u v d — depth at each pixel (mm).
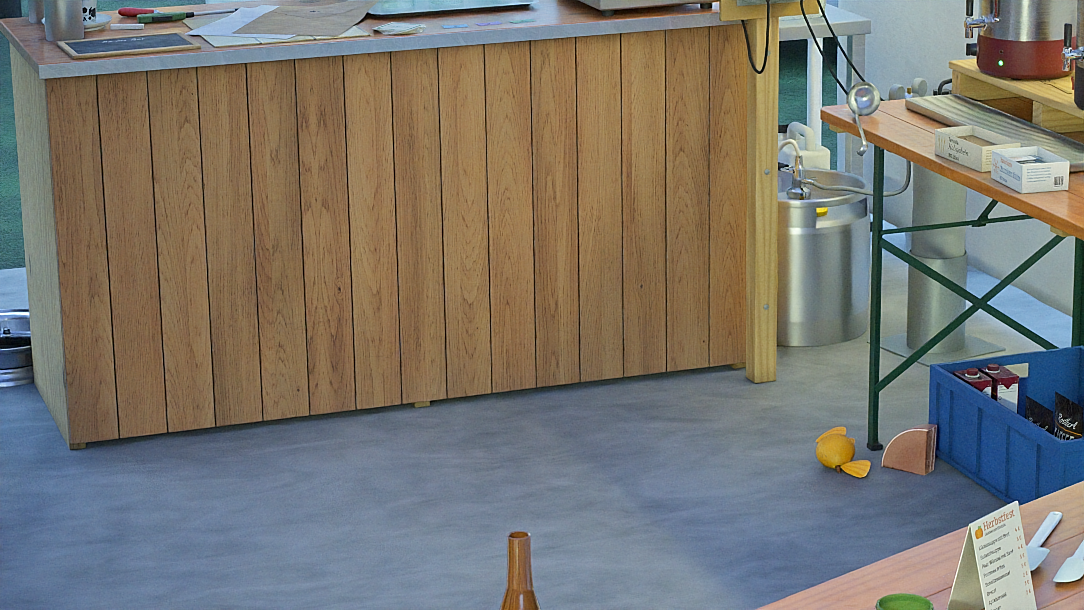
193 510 5933
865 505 5890
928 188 6850
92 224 6201
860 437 6334
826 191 7292
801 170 7095
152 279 6282
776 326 6729
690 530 5760
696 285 6753
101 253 6226
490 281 6566
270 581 5519
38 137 6286
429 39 6298
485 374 6626
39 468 6222
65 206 6169
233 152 6267
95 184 6179
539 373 6673
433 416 6541
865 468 6050
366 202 6406
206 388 6395
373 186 6402
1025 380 6232
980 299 6237
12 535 5802
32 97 6312
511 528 5791
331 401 6509
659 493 5987
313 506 5945
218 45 6179
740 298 6803
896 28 7704
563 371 6694
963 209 6884
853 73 7383
